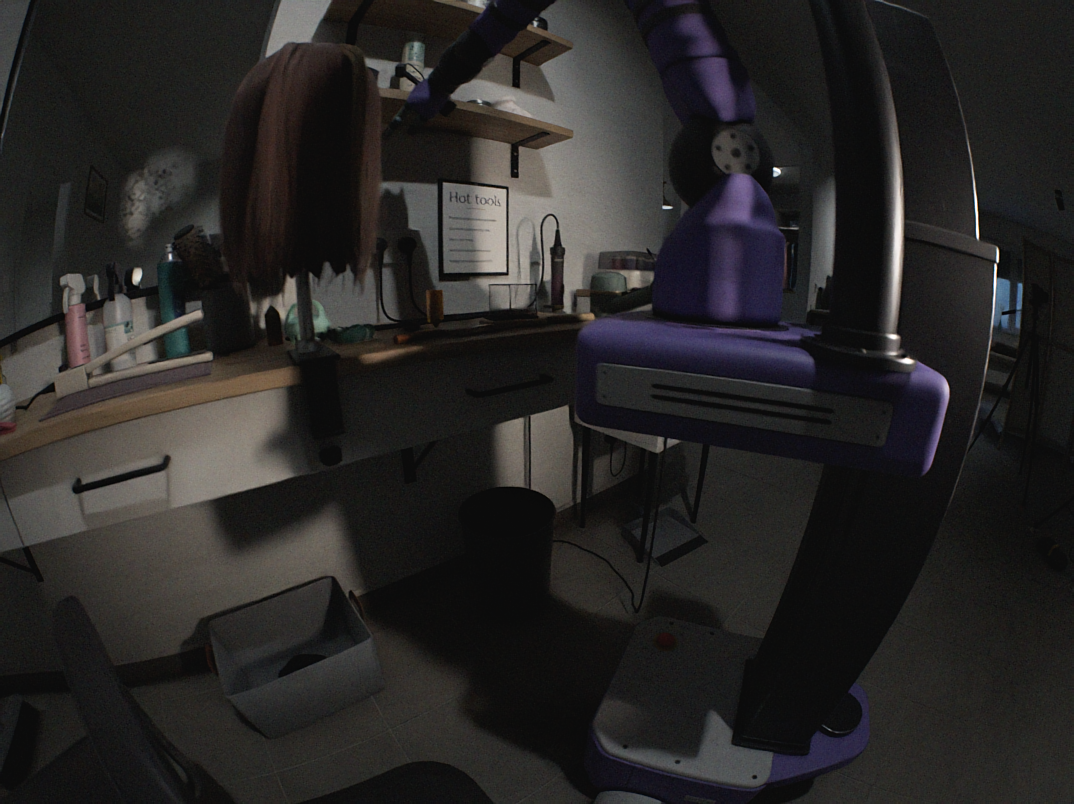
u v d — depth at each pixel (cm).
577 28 100.3
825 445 24.5
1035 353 120.1
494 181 100.0
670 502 165.6
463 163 92.8
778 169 423.2
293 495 85.1
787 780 38.5
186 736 47.6
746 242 33.3
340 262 46.3
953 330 24.7
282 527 84.4
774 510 155.2
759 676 50.9
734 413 26.9
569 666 89.8
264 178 33.3
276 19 49.7
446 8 63.4
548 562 104.6
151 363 42.8
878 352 21.4
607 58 111.4
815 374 23.8
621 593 115.5
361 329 60.6
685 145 34.4
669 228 725.7
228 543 75.4
